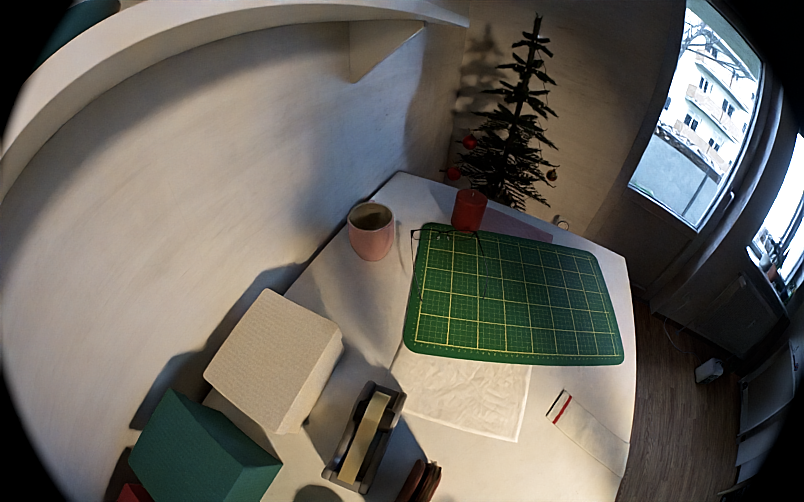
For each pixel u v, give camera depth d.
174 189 0.201
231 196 0.283
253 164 0.297
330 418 0.308
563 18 0.569
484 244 0.538
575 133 0.900
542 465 0.258
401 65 0.517
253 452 0.223
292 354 0.281
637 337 1.143
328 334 0.303
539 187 1.175
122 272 0.160
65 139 0.055
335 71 0.349
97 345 0.127
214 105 0.202
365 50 0.338
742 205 0.463
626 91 0.637
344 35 0.317
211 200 0.255
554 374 0.356
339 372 0.355
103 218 0.125
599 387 0.332
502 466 0.265
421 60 0.591
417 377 0.357
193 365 0.285
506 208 0.633
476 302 0.444
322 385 0.327
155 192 0.179
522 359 0.374
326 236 0.544
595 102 0.755
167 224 0.206
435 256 0.509
